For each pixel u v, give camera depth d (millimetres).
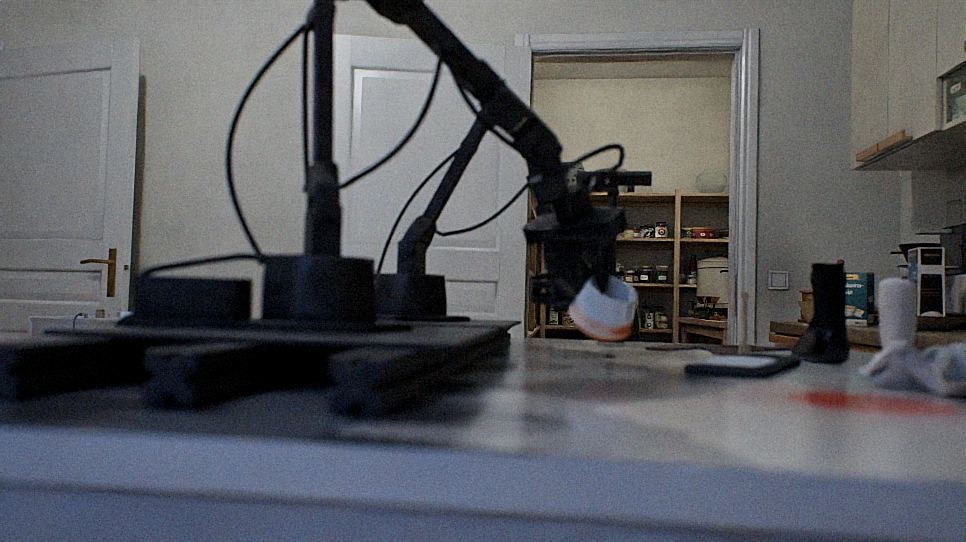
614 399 612
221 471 399
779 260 2969
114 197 3065
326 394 593
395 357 523
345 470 390
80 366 602
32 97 3254
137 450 406
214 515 409
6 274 3261
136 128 3093
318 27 798
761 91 3007
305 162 860
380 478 387
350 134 2980
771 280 2967
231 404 526
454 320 1206
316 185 762
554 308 1083
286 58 3268
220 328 728
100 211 3098
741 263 2972
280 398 563
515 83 3048
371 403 491
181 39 3334
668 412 546
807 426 501
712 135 5665
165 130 3324
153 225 3311
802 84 2989
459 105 3027
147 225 3314
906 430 498
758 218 2986
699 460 378
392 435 422
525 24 3141
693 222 5653
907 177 2869
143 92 3345
